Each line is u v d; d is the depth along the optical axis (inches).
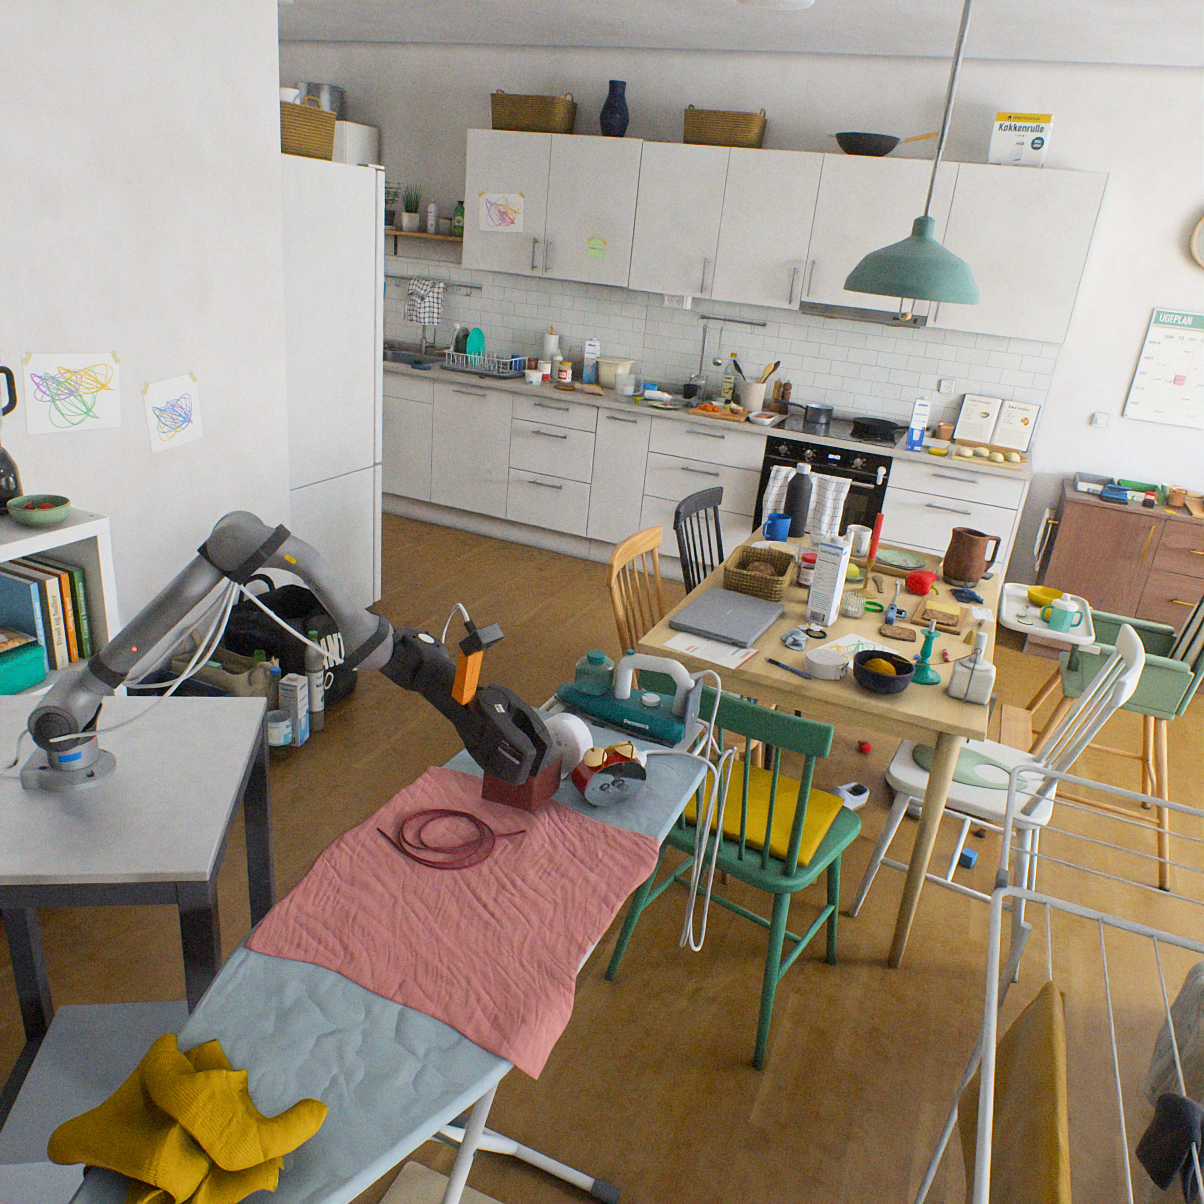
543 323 212.99
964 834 105.15
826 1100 79.36
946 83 167.73
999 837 119.02
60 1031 63.58
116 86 96.46
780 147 182.09
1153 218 161.63
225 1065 36.93
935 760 87.20
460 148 208.32
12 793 49.85
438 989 41.79
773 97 179.81
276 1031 38.87
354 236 139.18
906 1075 82.59
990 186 158.92
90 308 99.80
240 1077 35.16
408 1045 38.87
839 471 174.43
